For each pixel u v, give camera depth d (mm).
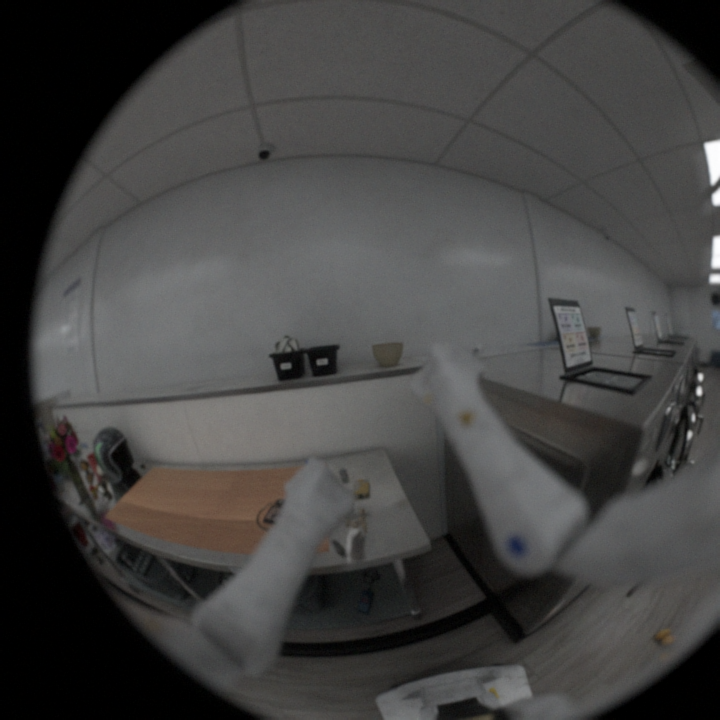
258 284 1015
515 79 477
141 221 492
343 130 836
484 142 1038
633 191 1139
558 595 348
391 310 1331
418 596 756
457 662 366
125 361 579
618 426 306
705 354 3746
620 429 302
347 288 1220
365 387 969
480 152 1150
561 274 1901
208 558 238
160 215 586
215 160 625
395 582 750
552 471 464
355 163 1122
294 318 1122
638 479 322
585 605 506
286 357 866
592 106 487
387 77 501
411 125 883
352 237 1194
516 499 195
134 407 460
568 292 1960
